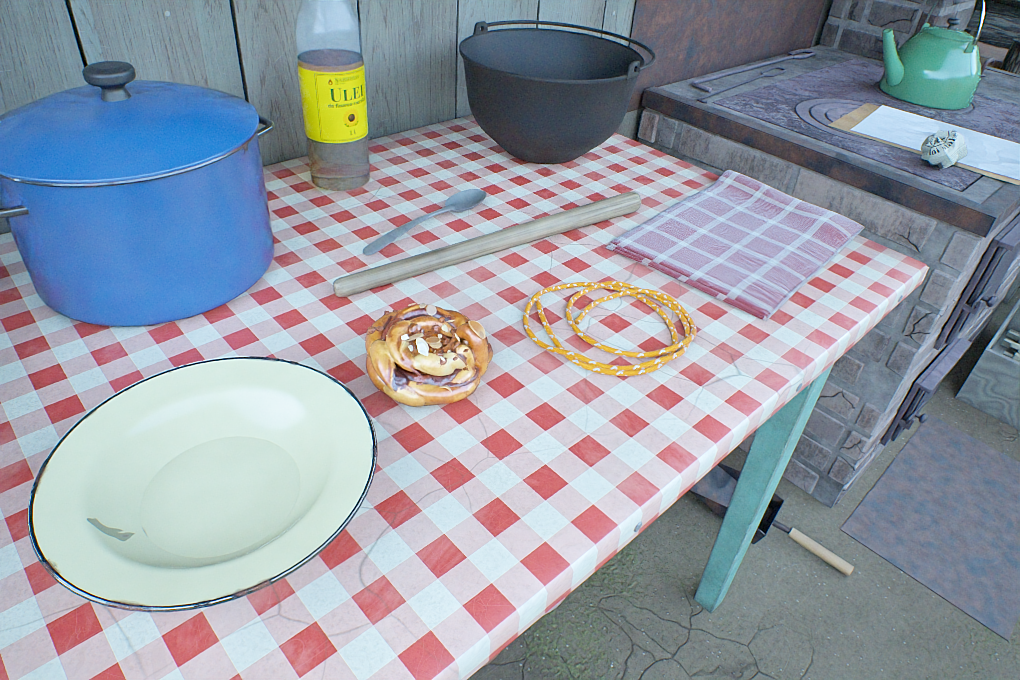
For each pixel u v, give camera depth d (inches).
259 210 26.15
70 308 23.87
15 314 24.65
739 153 51.49
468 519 18.82
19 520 17.72
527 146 36.11
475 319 26.33
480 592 17.06
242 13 31.86
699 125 52.92
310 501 17.79
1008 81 67.12
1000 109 58.73
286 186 34.36
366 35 36.92
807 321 27.78
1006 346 77.57
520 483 19.97
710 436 22.06
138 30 29.23
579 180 37.29
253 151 25.03
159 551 16.90
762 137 49.42
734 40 62.28
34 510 16.25
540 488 19.87
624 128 57.47
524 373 23.96
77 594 14.64
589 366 24.20
